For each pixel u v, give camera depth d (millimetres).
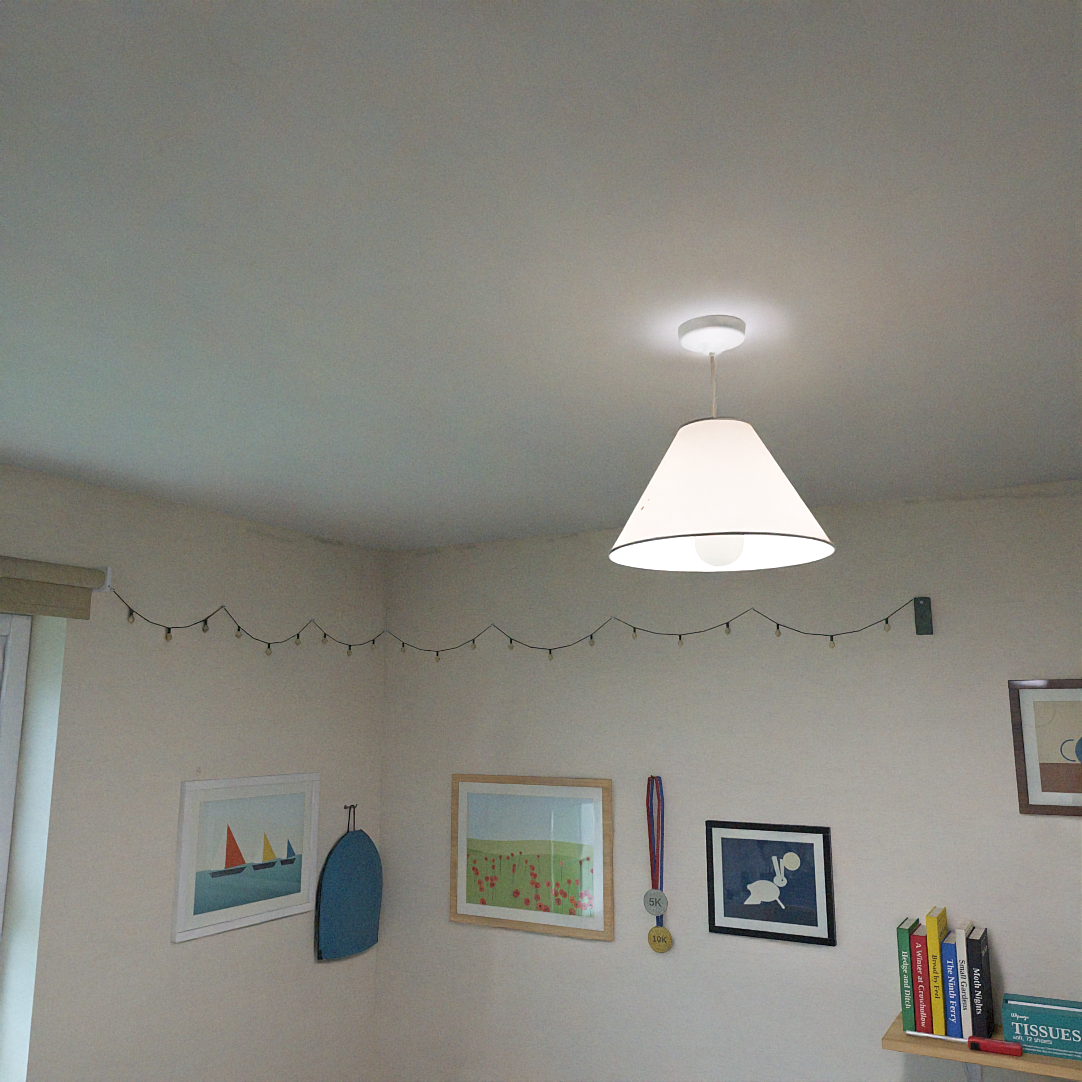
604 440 1819
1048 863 2027
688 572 2535
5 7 709
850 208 989
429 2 704
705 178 934
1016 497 2170
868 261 1103
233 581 2493
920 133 861
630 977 2439
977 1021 1909
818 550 1260
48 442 1836
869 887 2193
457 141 874
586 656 2645
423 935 2763
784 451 1894
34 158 901
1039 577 2121
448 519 2550
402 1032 2747
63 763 2042
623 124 849
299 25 727
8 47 752
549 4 706
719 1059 2298
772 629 2399
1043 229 1031
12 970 1985
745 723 2395
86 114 835
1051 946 2001
